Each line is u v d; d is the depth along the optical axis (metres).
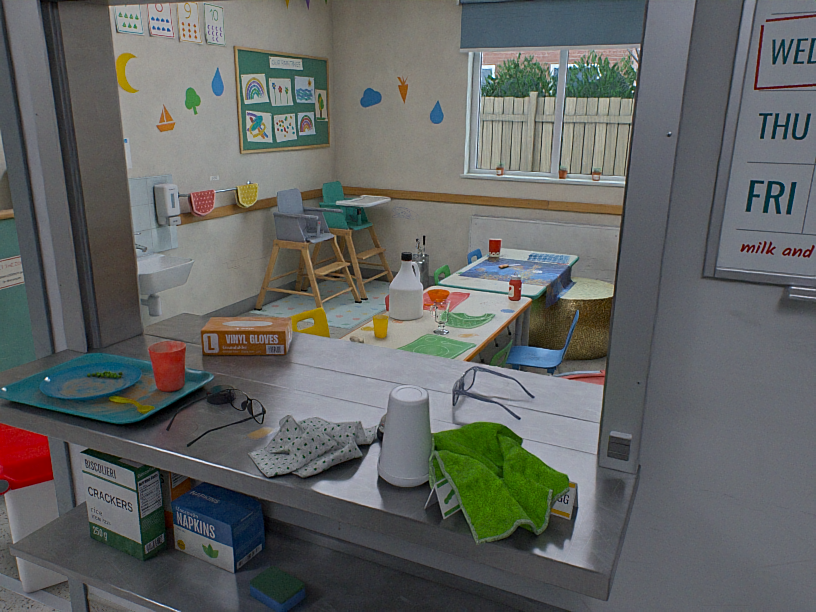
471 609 1.319
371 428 1.242
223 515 1.407
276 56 4.992
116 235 1.647
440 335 3.070
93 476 1.459
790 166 0.946
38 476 2.060
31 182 1.611
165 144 4.149
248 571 1.416
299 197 5.190
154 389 1.412
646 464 1.153
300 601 1.333
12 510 2.061
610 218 5.082
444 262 5.744
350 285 5.310
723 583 1.150
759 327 1.026
